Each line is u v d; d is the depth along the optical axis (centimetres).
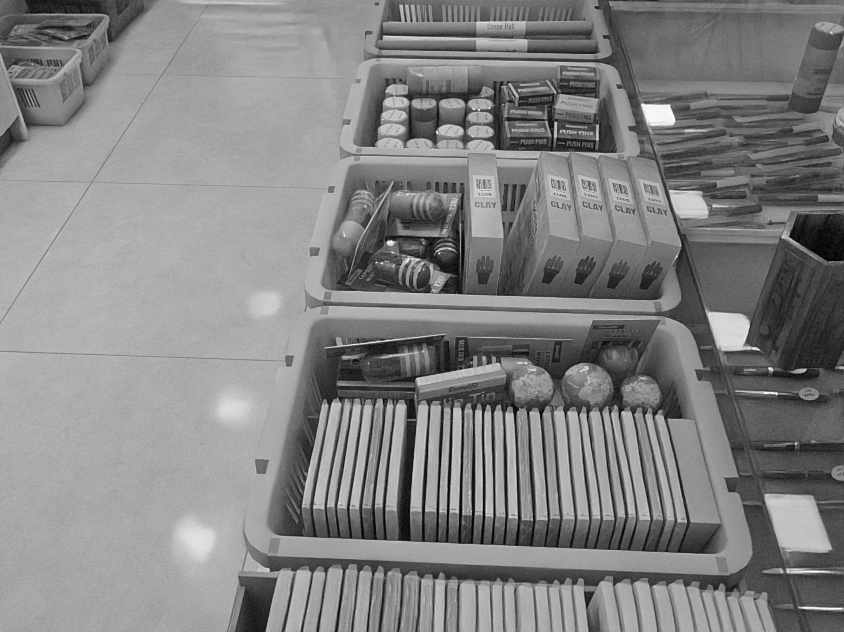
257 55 346.4
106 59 340.0
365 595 63.8
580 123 127.0
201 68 337.1
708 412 81.0
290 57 344.9
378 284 101.4
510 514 72.2
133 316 222.2
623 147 120.7
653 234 92.9
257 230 251.9
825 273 74.2
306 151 287.3
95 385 203.0
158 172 277.0
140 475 182.4
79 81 308.4
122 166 279.9
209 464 184.6
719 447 77.7
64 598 160.2
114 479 181.6
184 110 309.9
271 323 220.0
